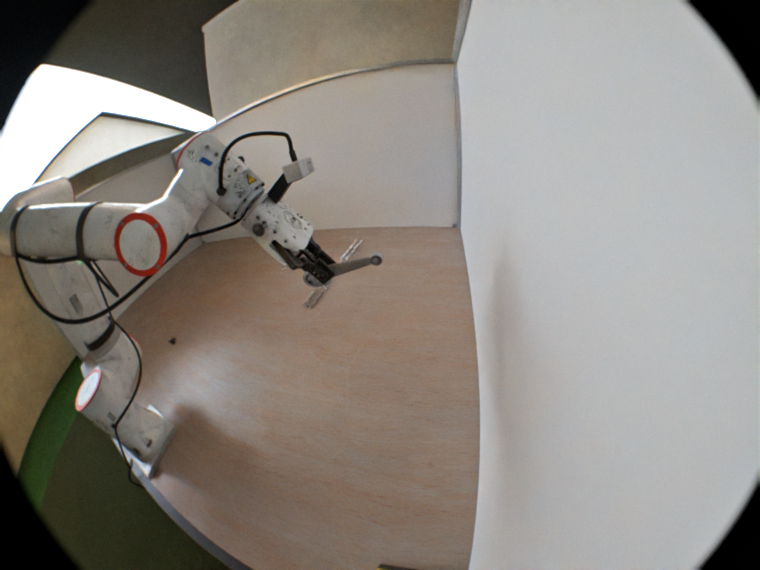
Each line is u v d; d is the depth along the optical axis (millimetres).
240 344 589
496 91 251
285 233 309
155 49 1061
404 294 705
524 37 111
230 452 336
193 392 449
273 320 664
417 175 971
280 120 882
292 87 757
